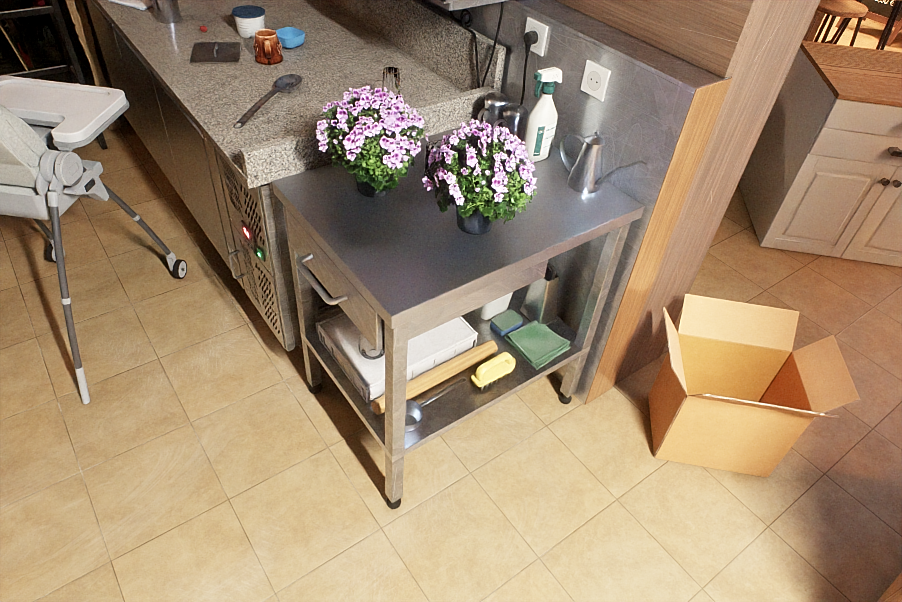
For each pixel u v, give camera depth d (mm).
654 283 1975
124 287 2514
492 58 1893
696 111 1489
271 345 2344
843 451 2176
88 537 1767
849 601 1790
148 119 2662
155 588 1680
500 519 1897
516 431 2138
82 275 2548
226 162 1849
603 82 1634
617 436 2154
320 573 1740
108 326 2355
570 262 2022
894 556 1902
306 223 1522
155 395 2140
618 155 1694
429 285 1372
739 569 1836
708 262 2915
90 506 1834
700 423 1943
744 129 1711
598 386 2210
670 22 1549
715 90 1484
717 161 1728
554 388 2290
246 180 1628
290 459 1996
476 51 1940
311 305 1914
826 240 2959
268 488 1917
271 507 1873
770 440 1945
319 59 2208
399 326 1355
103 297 2465
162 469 1938
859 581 1836
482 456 2056
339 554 1783
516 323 2055
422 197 1621
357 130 1436
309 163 1710
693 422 1945
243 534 1806
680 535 1902
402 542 1823
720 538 1904
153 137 2722
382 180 1479
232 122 1836
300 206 1553
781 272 2899
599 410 2231
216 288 2548
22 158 1806
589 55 1651
